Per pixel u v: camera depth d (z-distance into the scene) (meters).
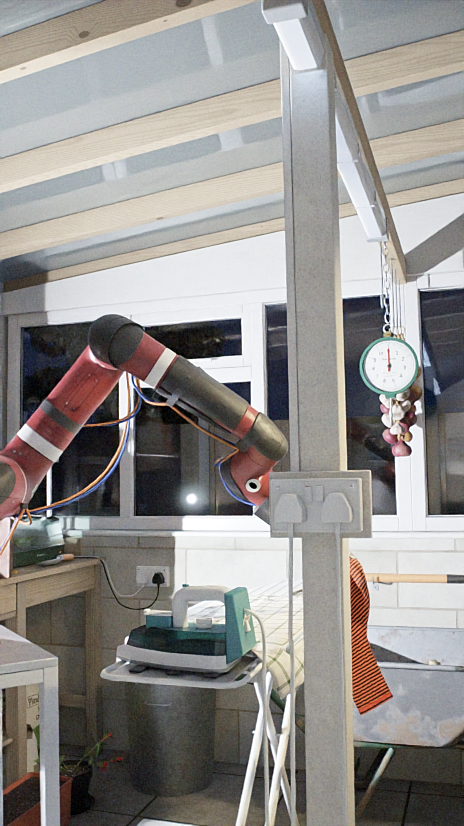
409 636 2.809
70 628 3.340
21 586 2.684
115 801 2.701
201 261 3.298
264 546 3.091
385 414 2.618
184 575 3.190
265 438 1.564
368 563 2.954
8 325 3.618
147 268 3.378
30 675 1.329
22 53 1.774
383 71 2.038
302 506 1.174
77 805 2.605
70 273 3.530
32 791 2.443
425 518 2.943
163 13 1.661
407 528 2.962
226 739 3.078
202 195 2.763
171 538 3.221
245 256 3.235
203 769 2.798
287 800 1.989
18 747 2.613
